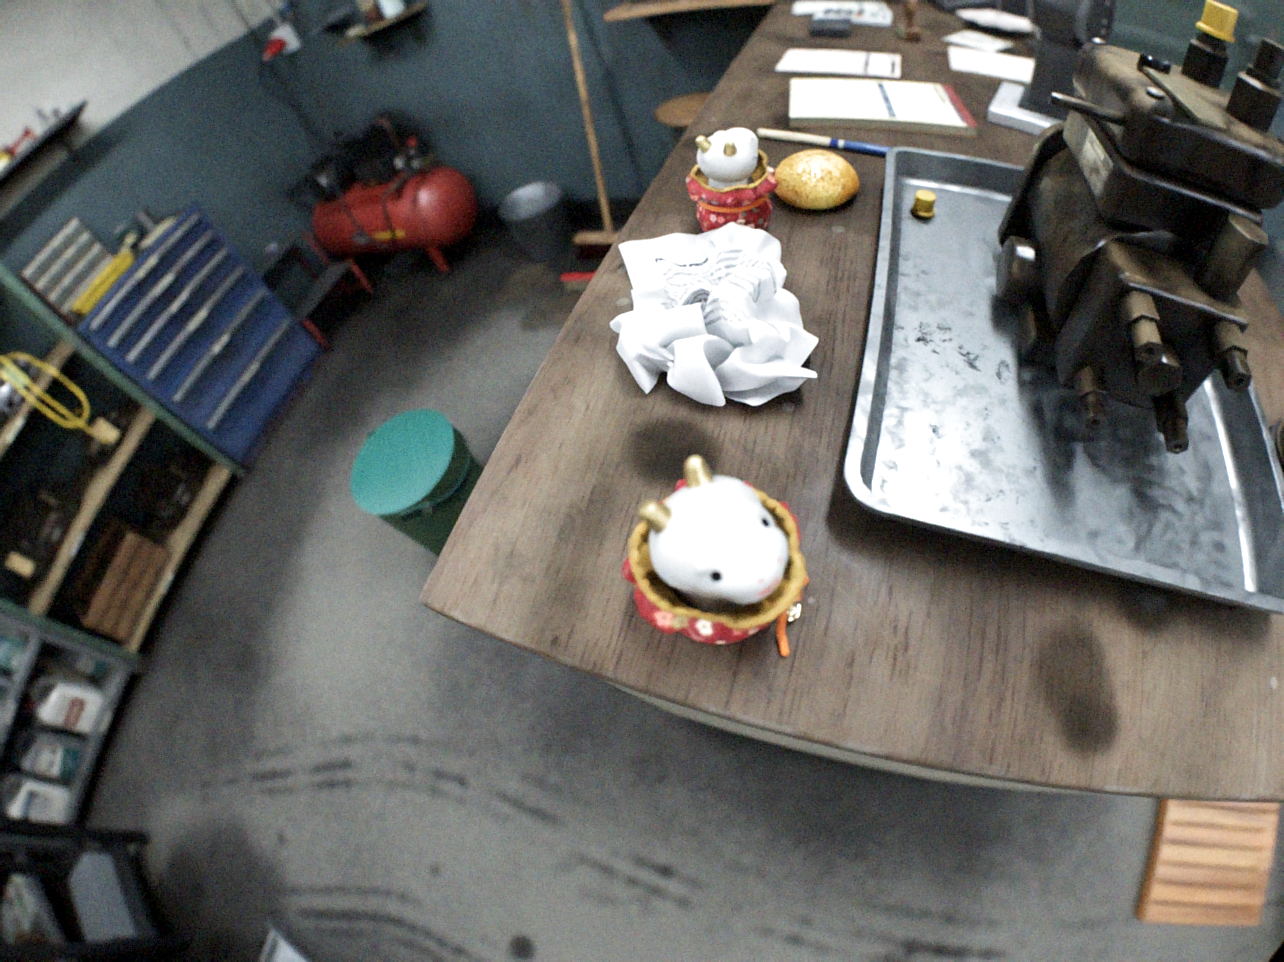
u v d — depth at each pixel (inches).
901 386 10.47
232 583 61.69
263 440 76.09
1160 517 7.16
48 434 50.70
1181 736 5.11
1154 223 5.62
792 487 9.91
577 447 11.74
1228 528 6.41
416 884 36.40
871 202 14.44
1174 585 5.67
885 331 11.19
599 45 56.35
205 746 48.24
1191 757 4.83
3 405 37.54
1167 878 19.30
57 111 36.36
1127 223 5.99
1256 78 2.88
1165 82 4.13
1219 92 4.10
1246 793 3.94
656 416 11.68
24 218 39.60
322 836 40.17
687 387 11.07
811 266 13.28
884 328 11.18
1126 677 6.08
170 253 53.38
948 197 13.81
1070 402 9.09
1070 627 6.92
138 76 47.33
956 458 9.23
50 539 45.63
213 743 48.29
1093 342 7.06
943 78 19.73
